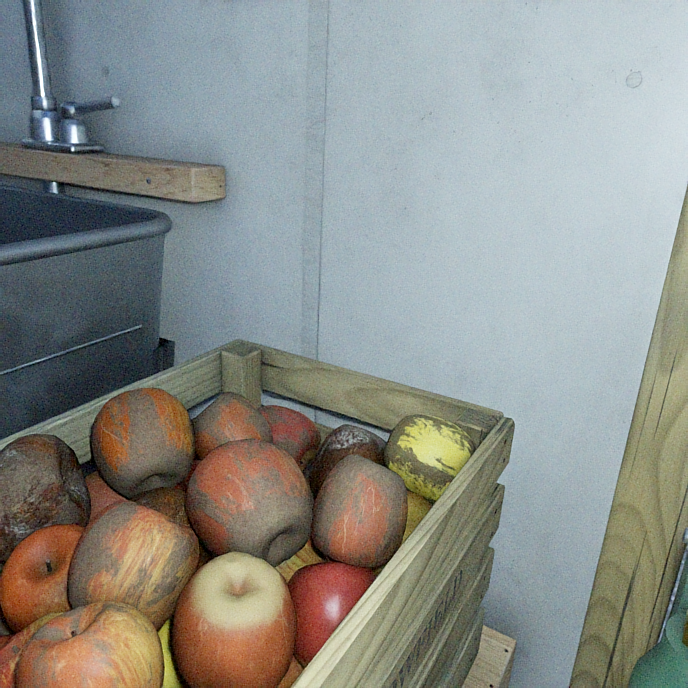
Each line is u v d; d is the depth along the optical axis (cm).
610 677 64.8
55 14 79.0
